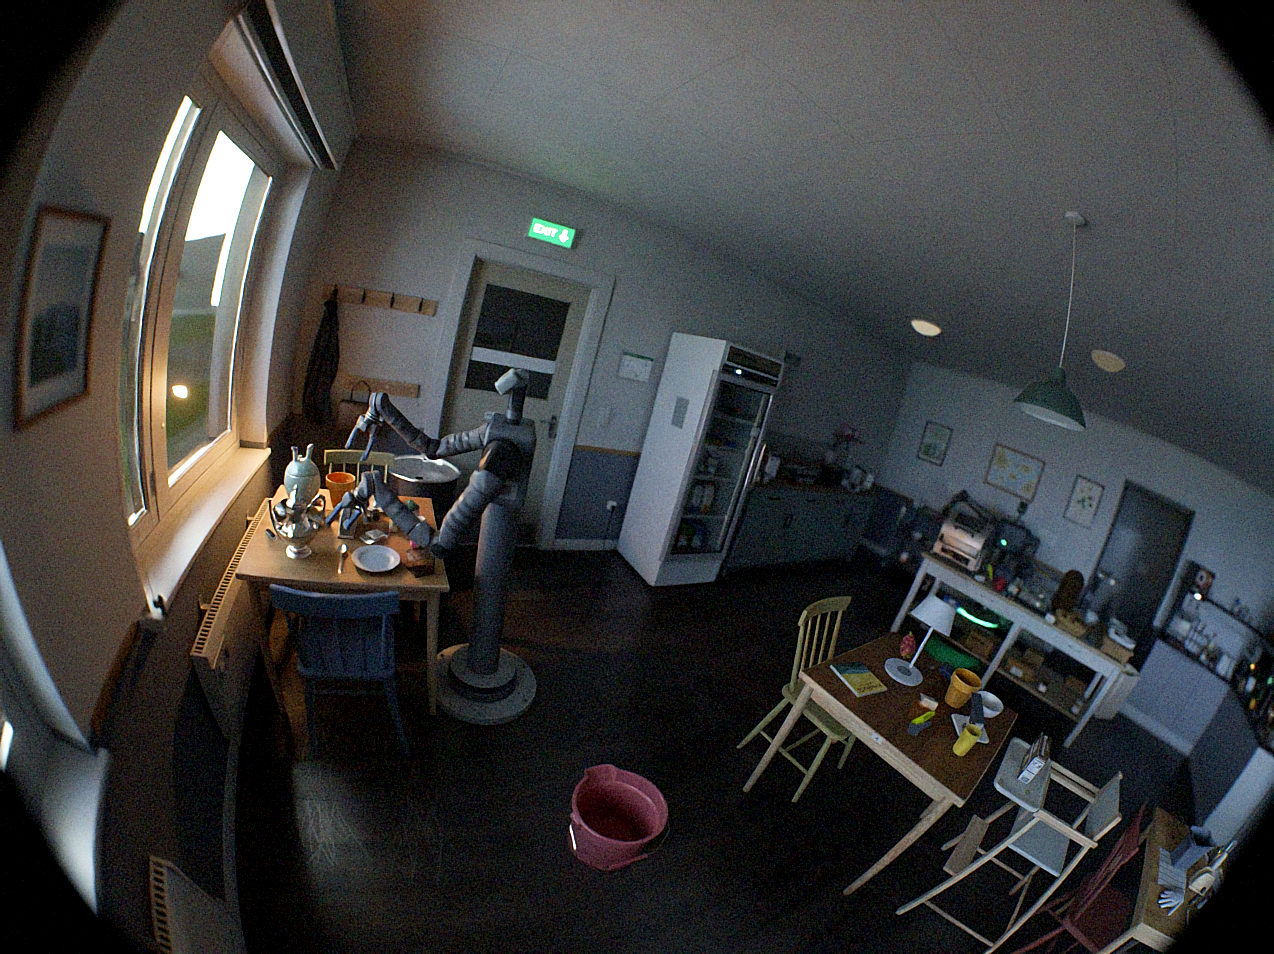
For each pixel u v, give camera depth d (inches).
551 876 41.14
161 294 26.12
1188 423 64.03
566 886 40.09
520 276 109.83
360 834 36.33
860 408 198.37
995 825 50.55
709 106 52.35
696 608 126.23
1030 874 30.23
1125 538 159.77
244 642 44.17
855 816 58.29
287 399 81.39
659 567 128.02
